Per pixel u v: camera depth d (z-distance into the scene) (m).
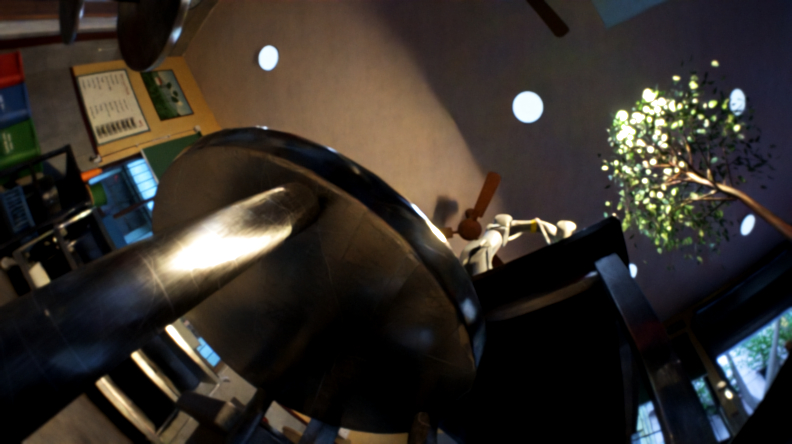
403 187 2.915
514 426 0.623
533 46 2.040
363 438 2.875
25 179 0.953
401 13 2.218
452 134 2.564
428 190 2.854
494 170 2.589
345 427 0.232
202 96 3.142
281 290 0.156
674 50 1.567
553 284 0.380
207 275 0.059
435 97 2.467
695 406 0.106
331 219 0.124
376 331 0.147
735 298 1.711
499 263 2.524
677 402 0.123
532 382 0.524
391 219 0.121
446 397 0.160
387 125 2.696
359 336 0.154
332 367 0.179
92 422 0.538
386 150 2.803
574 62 1.983
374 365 0.163
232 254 0.069
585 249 0.377
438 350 0.141
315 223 0.128
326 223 0.126
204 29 2.741
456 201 2.820
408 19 2.227
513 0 1.917
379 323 0.144
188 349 1.498
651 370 0.169
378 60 2.456
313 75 2.673
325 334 0.162
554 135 2.296
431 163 2.733
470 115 2.448
